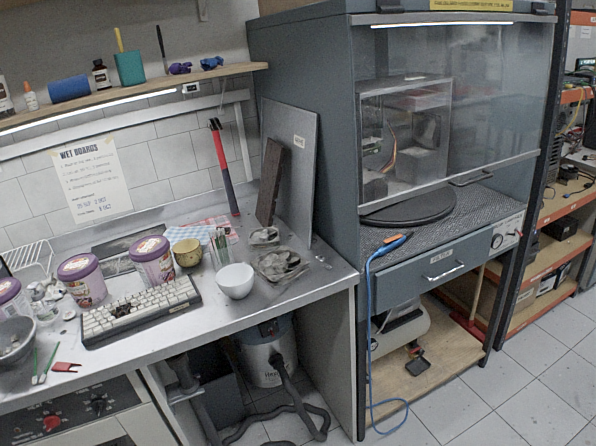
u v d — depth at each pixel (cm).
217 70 99.3
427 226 113.8
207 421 100.8
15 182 104.9
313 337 144.1
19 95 96.3
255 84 124.7
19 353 71.0
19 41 90.2
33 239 114.5
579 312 181.6
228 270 91.4
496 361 164.1
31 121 84.2
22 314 80.6
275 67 104.1
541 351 164.3
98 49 101.4
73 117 105.6
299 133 99.8
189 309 86.9
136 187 123.9
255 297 88.6
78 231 120.2
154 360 76.7
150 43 107.4
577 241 170.8
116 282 99.9
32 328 79.8
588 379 145.1
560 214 141.6
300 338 164.4
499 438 130.9
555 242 172.7
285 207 117.3
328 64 77.1
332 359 129.9
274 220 122.8
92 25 97.7
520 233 121.0
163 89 96.0
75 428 80.2
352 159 80.6
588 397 137.5
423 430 139.9
